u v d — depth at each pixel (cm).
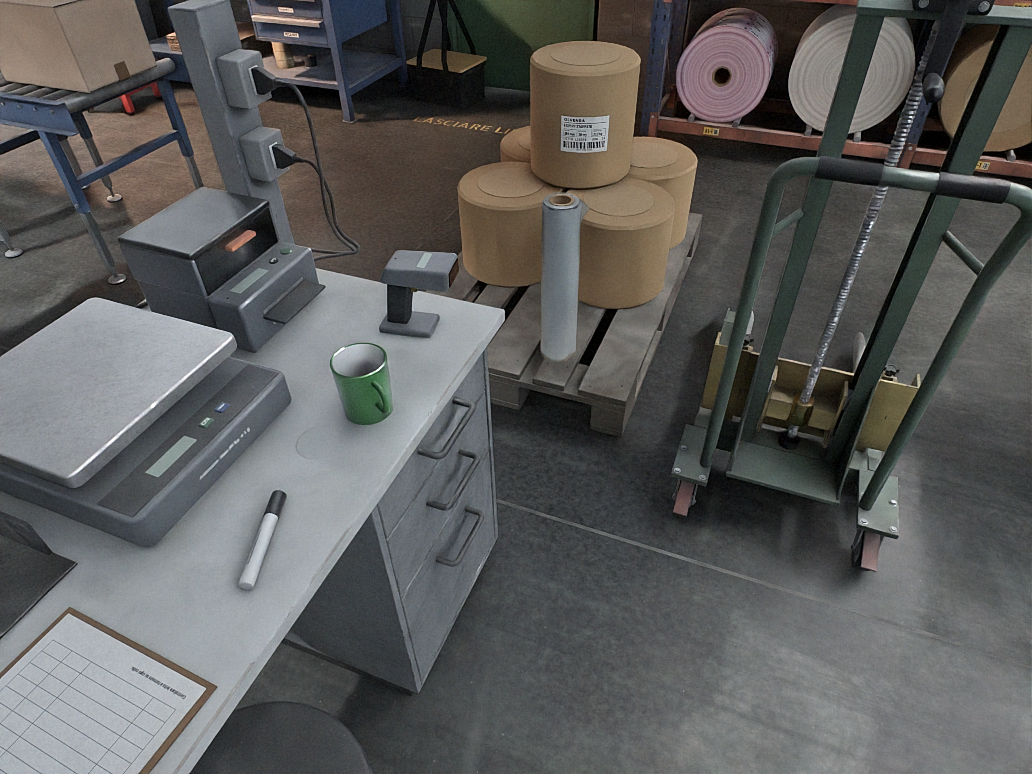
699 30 330.6
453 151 359.7
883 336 144.7
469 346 114.2
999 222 293.4
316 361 111.9
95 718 68.7
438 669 148.1
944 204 124.1
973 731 136.8
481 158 352.4
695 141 364.9
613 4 368.9
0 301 259.0
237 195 117.6
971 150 117.1
